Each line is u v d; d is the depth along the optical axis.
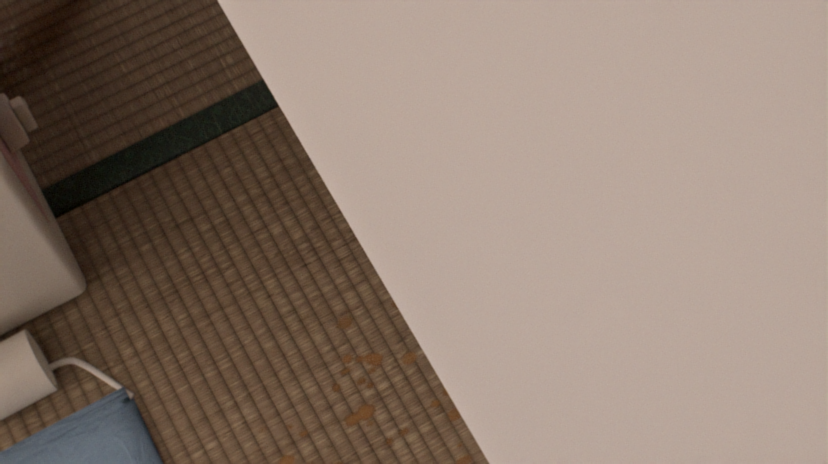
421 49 0.239
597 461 0.268
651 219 0.174
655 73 0.150
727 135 0.141
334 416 1.261
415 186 0.302
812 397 0.154
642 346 0.204
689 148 0.152
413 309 0.389
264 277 1.311
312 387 1.271
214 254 1.320
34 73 1.395
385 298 1.302
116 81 1.390
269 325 1.293
